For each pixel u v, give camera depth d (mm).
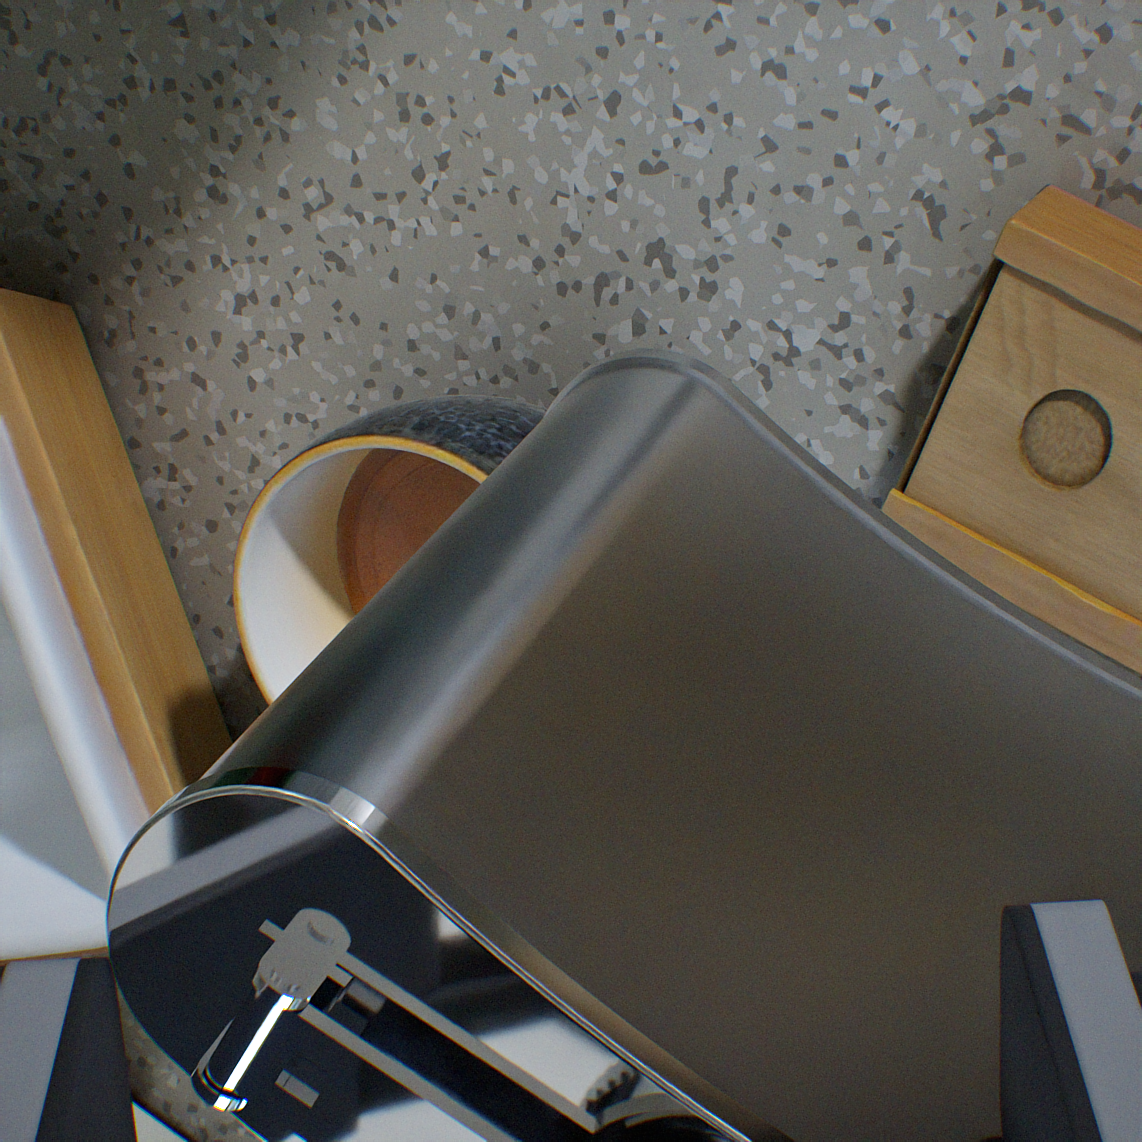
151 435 565
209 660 577
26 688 569
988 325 464
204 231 544
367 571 520
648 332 512
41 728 567
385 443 477
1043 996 198
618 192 506
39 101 549
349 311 537
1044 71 467
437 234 523
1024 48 467
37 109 550
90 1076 202
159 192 545
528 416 494
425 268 527
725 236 500
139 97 540
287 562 510
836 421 503
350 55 518
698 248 503
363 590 521
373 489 513
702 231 501
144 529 563
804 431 506
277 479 488
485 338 526
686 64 492
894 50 476
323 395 545
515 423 488
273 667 507
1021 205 476
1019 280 459
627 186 504
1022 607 477
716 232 500
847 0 477
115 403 566
